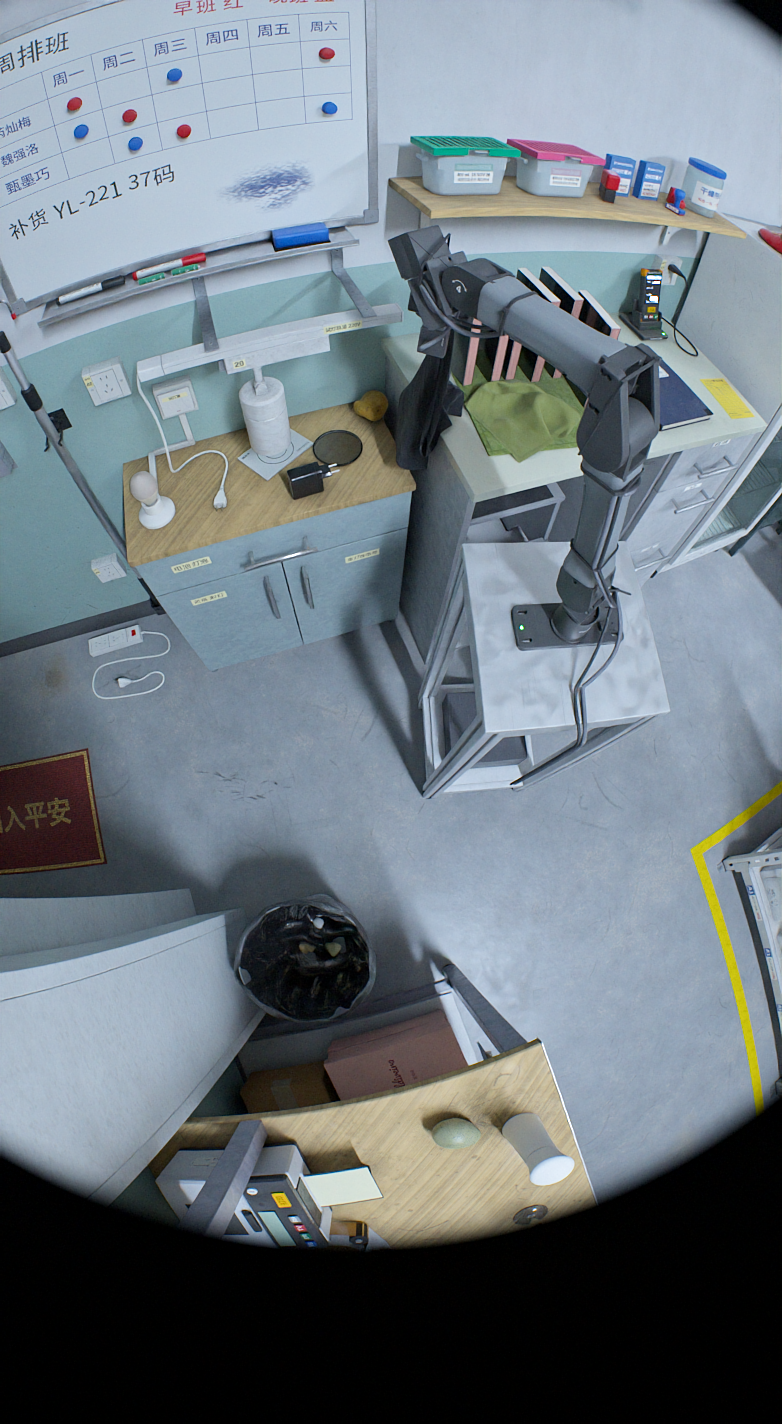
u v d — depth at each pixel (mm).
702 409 1009
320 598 1463
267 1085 811
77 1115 266
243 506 1133
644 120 735
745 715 1527
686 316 1232
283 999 945
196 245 821
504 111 718
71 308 785
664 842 1337
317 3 476
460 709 1376
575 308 907
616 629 784
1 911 525
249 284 943
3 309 779
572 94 685
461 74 641
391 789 1502
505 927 1256
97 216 704
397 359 1108
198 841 1421
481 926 1264
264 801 1490
